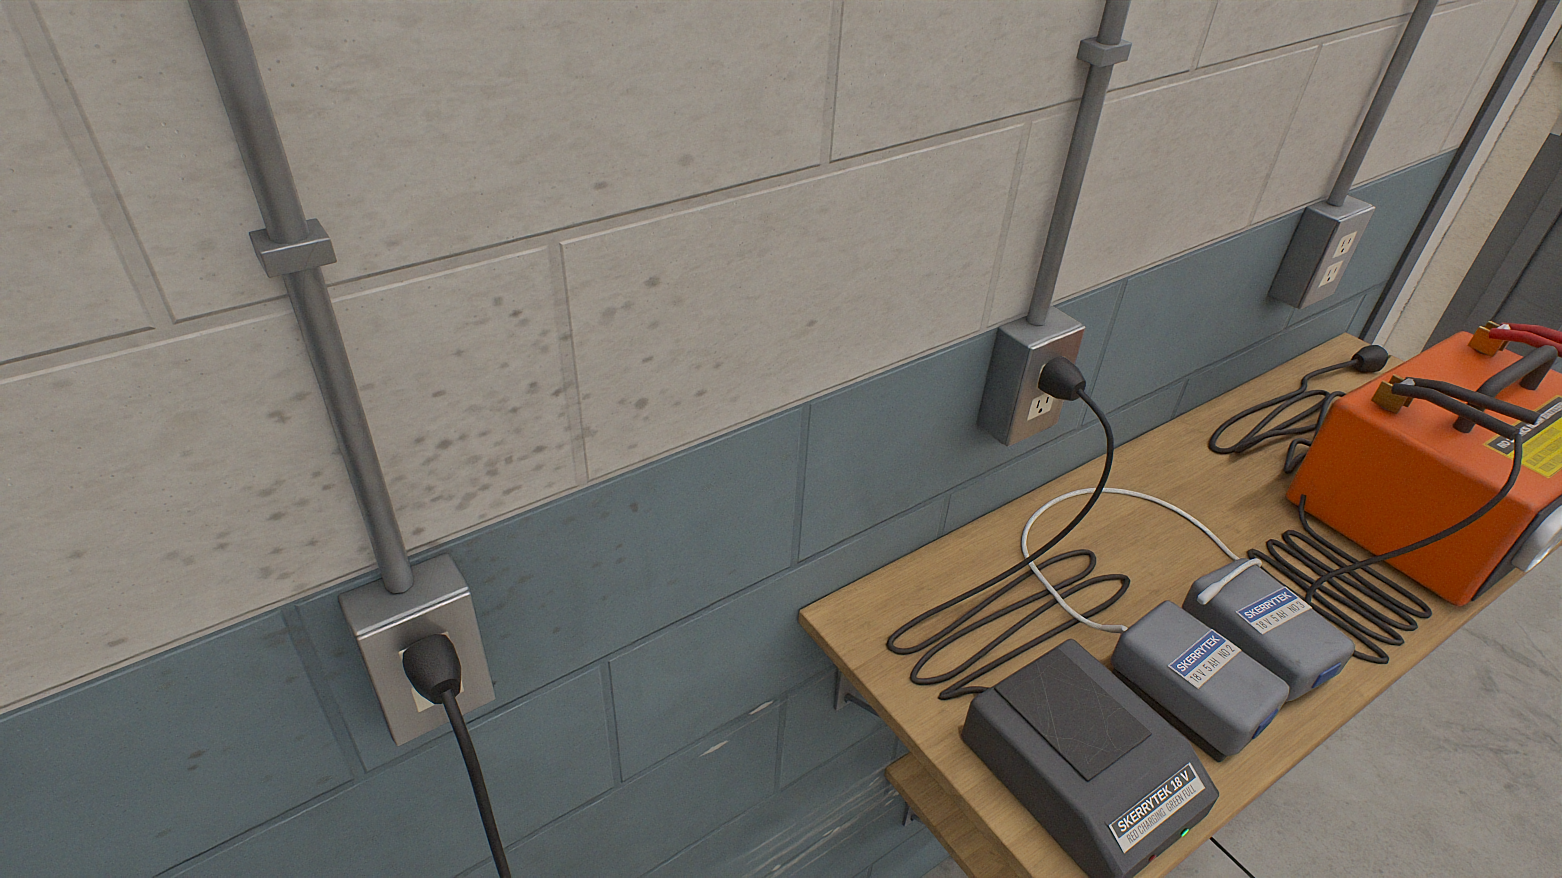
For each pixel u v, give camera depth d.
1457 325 2.322
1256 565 0.954
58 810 0.591
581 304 0.605
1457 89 1.180
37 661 0.530
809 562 0.928
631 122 0.555
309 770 0.694
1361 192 1.187
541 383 0.621
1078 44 0.740
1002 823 0.793
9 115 0.394
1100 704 0.813
